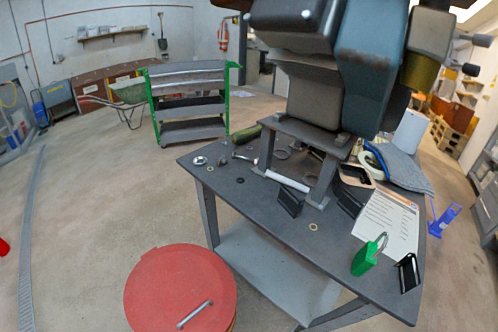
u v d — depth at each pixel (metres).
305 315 0.484
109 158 1.553
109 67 3.117
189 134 1.645
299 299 0.532
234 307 0.357
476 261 0.608
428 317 0.474
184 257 0.445
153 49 3.749
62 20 1.876
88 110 2.816
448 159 1.850
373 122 0.218
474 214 0.919
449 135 1.887
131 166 1.455
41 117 2.271
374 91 0.168
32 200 1.006
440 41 0.082
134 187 1.246
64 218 0.938
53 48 2.041
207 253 0.467
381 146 0.517
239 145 0.518
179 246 0.478
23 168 1.372
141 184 1.276
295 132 0.312
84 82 2.549
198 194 0.527
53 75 2.311
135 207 1.094
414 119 0.475
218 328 0.313
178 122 1.875
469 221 0.900
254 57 4.073
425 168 1.588
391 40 0.100
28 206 0.946
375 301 0.184
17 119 1.858
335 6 0.125
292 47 0.191
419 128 0.474
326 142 0.287
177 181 1.320
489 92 1.384
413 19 0.090
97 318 0.525
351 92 0.212
